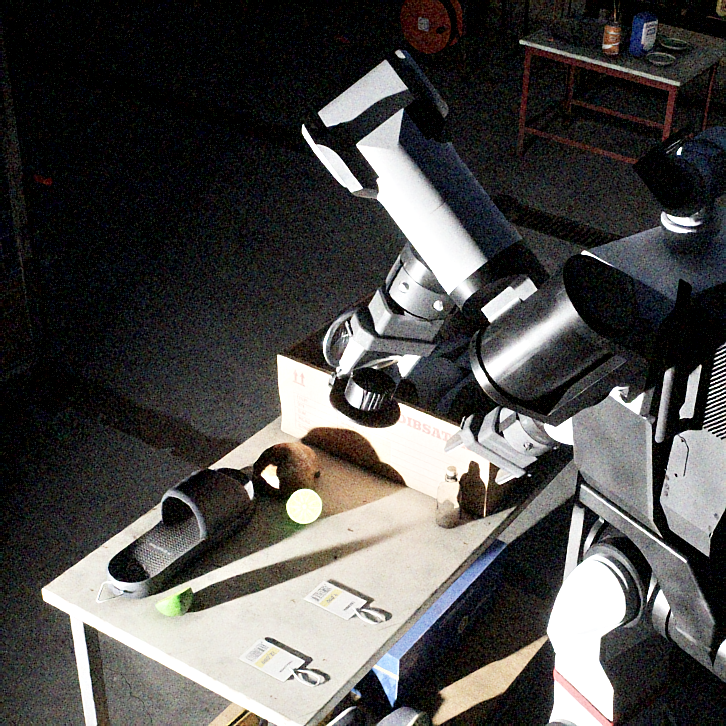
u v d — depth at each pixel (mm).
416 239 1235
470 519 1993
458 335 2283
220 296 3994
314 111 5291
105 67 5501
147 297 3952
